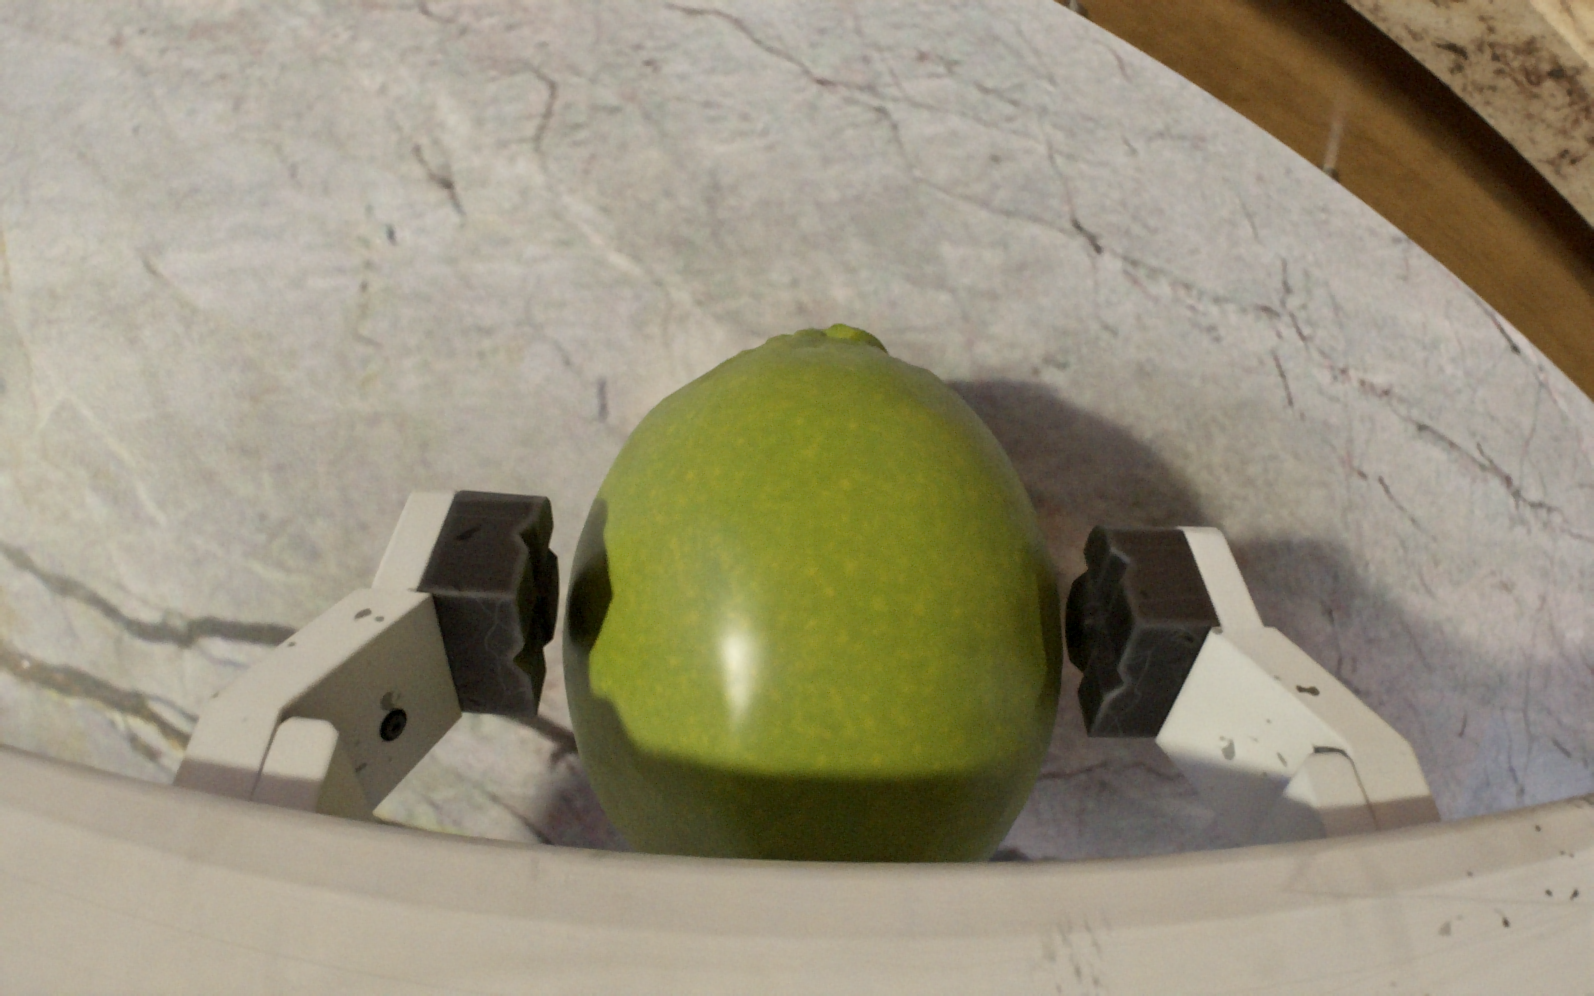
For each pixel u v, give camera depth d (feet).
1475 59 0.531
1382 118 0.768
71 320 0.444
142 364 0.451
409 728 0.305
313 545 0.465
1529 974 0.170
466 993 0.170
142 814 0.189
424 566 0.303
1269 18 0.731
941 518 0.313
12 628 0.435
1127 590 0.316
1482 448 0.567
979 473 0.332
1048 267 0.521
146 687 0.448
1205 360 0.534
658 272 0.492
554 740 0.480
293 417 0.464
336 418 0.467
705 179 0.496
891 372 0.352
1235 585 0.320
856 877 0.202
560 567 0.482
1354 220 0.553
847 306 0.505
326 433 0.467
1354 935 0.185
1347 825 0.238
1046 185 0.522
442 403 0.475
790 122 0.502
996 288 0.516
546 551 0.342
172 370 0.454
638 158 0.491
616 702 0.324
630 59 0.491
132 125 0.449
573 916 0.187
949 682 0.299
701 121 0.496
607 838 0.483
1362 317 0.552
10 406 0.437
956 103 0.515
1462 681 0.562
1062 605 0.518
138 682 0.447
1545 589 0.577
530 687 0.323
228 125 0.459
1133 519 0.525
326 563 0.465
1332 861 0.204
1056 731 0.517
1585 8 0.453
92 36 0.444
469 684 0.322
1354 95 0.762
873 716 0.293
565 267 0.485
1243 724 0.299
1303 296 0.545
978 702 0.303
